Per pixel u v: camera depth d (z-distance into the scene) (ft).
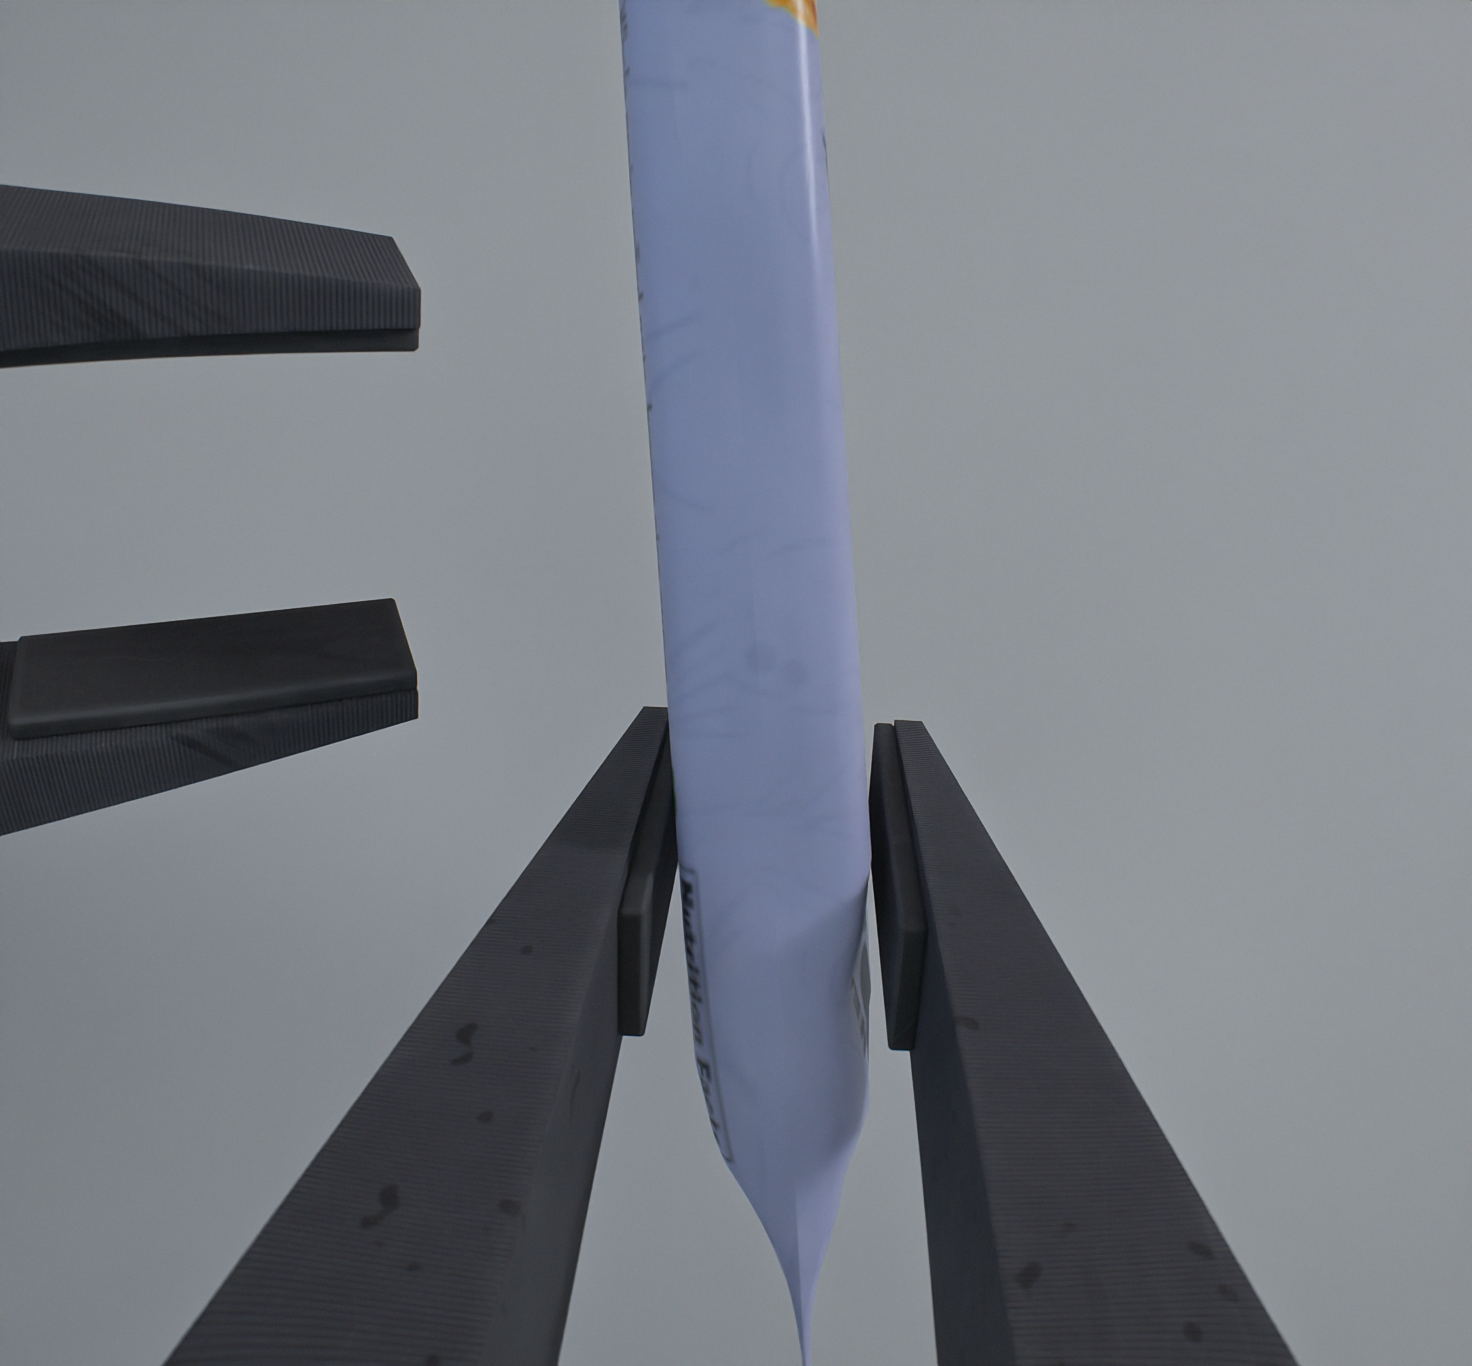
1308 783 0.667
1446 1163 0.556
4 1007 0.586
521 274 0.856
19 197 0.220
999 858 0.272
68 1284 0.525
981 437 0.788
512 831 0.649
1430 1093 0.574
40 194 0.225
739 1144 0.269
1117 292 0.854
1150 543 0.747
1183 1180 0.169
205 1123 0.562
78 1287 0.524
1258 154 0.934
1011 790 0.664
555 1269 0.185
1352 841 0.649
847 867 0.268
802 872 0.267
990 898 0.254
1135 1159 0.175
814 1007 0.269
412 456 0.774
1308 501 0.765
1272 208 0.903
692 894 0.269
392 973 0.609
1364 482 0.774
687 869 0.269
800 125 0.259
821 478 0.262
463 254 0.865
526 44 0.989
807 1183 0.266
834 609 0.264
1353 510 0.762
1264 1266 0.533
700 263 0.260
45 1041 0.578
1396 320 0.848
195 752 0.271
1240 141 0.942
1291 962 0.615
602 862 0.261
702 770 0.265
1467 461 0.784
